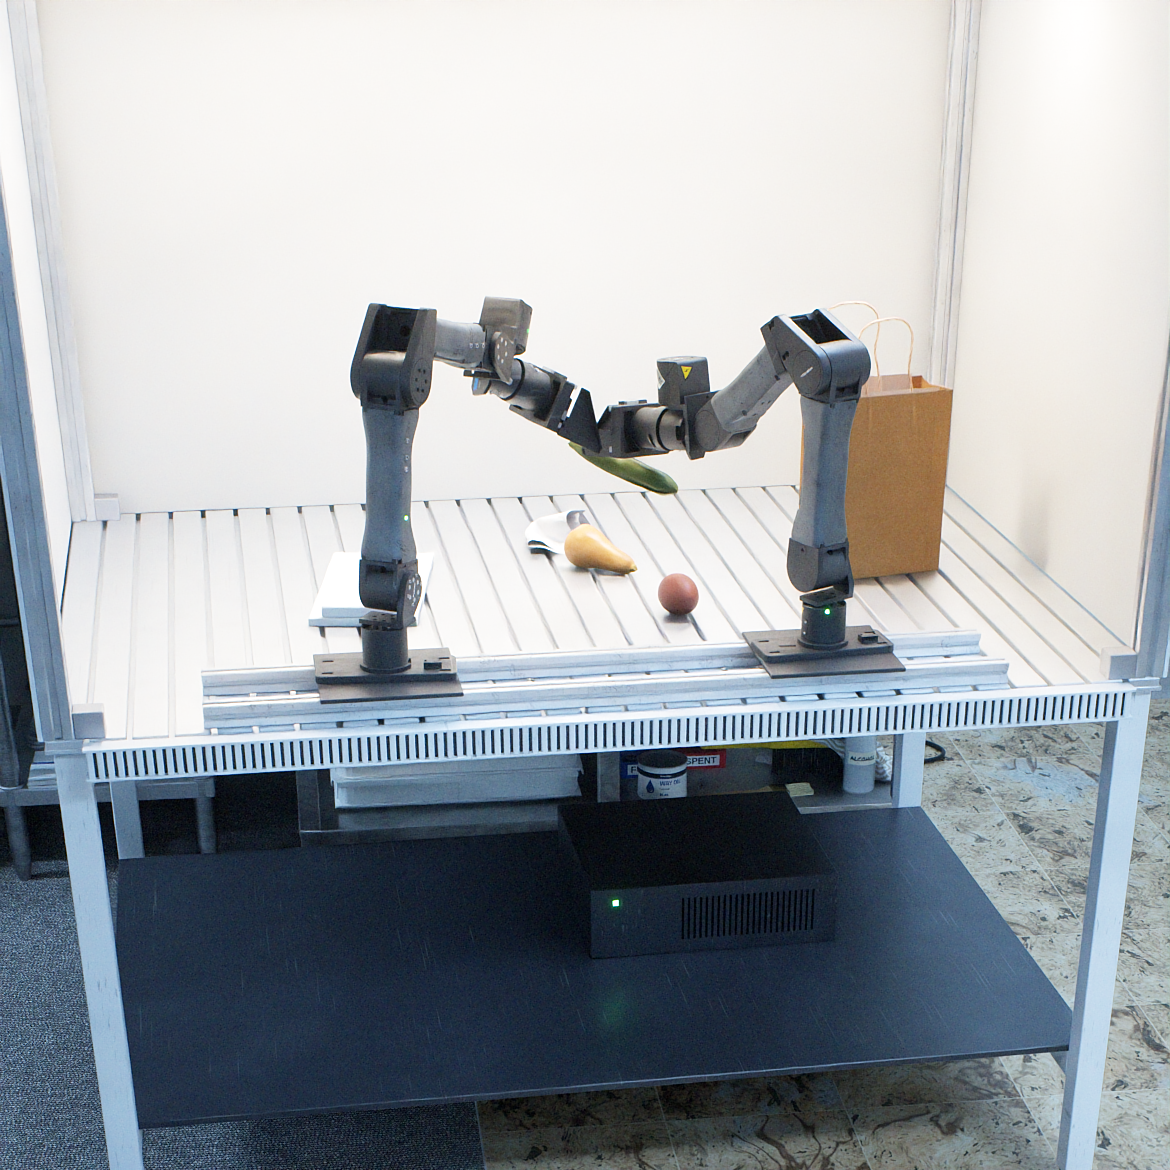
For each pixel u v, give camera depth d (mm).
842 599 3098
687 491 3977
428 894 3961
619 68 3622
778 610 3401
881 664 3083
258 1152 3659
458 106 3607
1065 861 4678
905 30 3670
